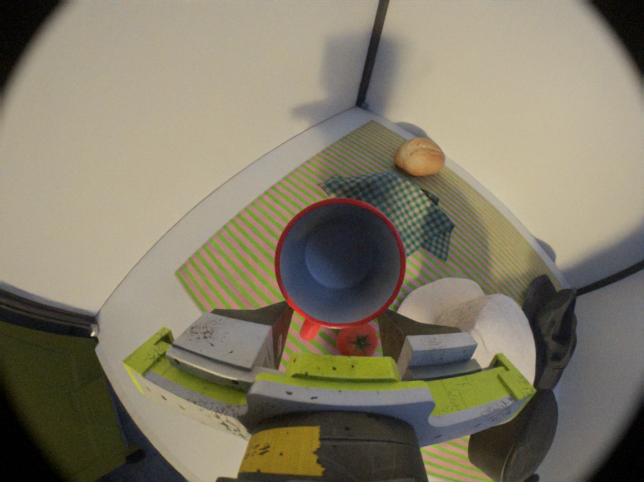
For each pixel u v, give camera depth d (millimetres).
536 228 396
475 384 57
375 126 513
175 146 230
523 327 161
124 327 223
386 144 478
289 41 236
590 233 238
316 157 426
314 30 245
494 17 141
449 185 441
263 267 307
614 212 148
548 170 283
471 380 60
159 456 448
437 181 440
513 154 342
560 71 119
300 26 221
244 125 315
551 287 311
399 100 471
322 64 333
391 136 500
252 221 341
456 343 73
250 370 58
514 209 430
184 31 115
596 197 189
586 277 286
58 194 96
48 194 81
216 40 156
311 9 200
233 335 73
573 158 207
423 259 341
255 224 339
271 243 326
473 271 341
